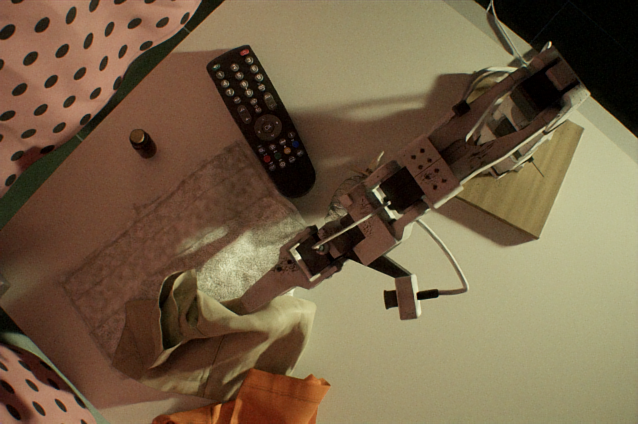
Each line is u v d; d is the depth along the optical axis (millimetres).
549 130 584
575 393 735
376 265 571
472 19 835
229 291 733
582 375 739
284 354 739
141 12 744
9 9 544
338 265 569
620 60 1739
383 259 570
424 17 832
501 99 783
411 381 740
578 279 762
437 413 732
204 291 731
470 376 740
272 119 777
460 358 745
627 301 756
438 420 731
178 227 754
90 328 748
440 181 539
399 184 552
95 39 702
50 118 731
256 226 752
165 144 797
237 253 741
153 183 788
